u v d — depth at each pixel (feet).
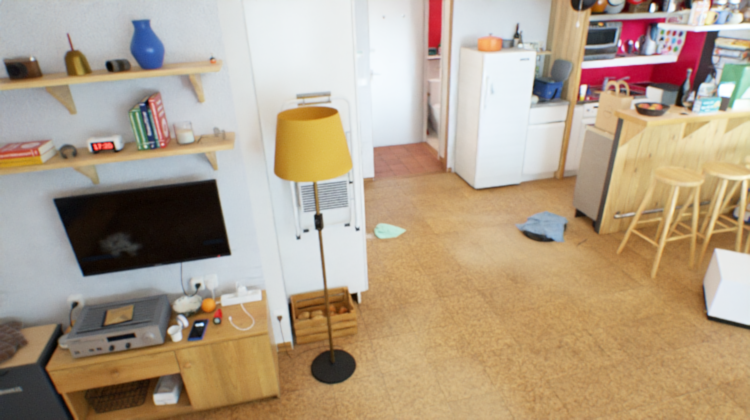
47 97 6.417
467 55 15.319
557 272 11.582
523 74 14.658
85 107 6.590
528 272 11.638
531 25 16.103
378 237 13.517
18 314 7.772
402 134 21.178
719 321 9.597
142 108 6.277
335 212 9.576
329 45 8.068
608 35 15.464
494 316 10.157
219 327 7.602
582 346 9.201
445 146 17.737
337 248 9.980
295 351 9.418
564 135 16.241
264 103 8.260
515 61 14.400
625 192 12.682
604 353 8.999
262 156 7.522
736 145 12.876
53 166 6.175
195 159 7.294
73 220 6.833
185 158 7.250
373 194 16.403
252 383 7.945
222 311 7.984
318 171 6.465
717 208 10.886
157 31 6.372
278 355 9.332
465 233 13.586
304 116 7.149
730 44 14.473
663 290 10.722
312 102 8.436
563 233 13.351
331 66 8.237
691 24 10.694
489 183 16.221
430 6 20.966
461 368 8.817
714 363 8.615
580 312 10.149
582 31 14.549
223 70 6.800
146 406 7.948
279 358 9.251
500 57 14.229
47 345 7.278
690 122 11.055
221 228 7.441
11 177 6.775
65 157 6.319
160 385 8.245
